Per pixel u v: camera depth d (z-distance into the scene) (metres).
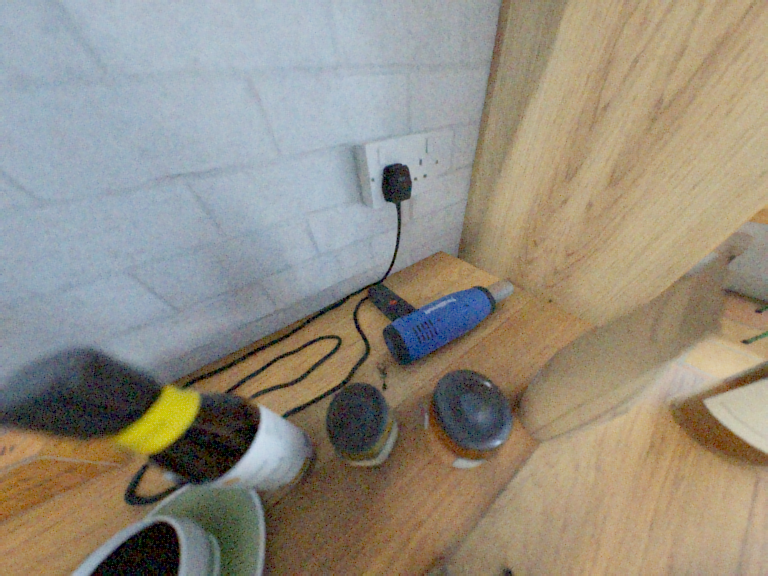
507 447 0.224
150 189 0.212
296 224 0.311
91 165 0.185
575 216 0.344
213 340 0.337
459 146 0.404
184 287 0.274
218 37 0.186
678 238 0.267
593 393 0.148
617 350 0.135
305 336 0.374
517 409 0.250
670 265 0.283
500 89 0.350
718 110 0.210
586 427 0.179
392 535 0.186
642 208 0.281
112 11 0.154
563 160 0.325
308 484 0.218
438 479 0.210
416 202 0.420
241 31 0.191
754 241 1.241
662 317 0.128
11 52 0.143
